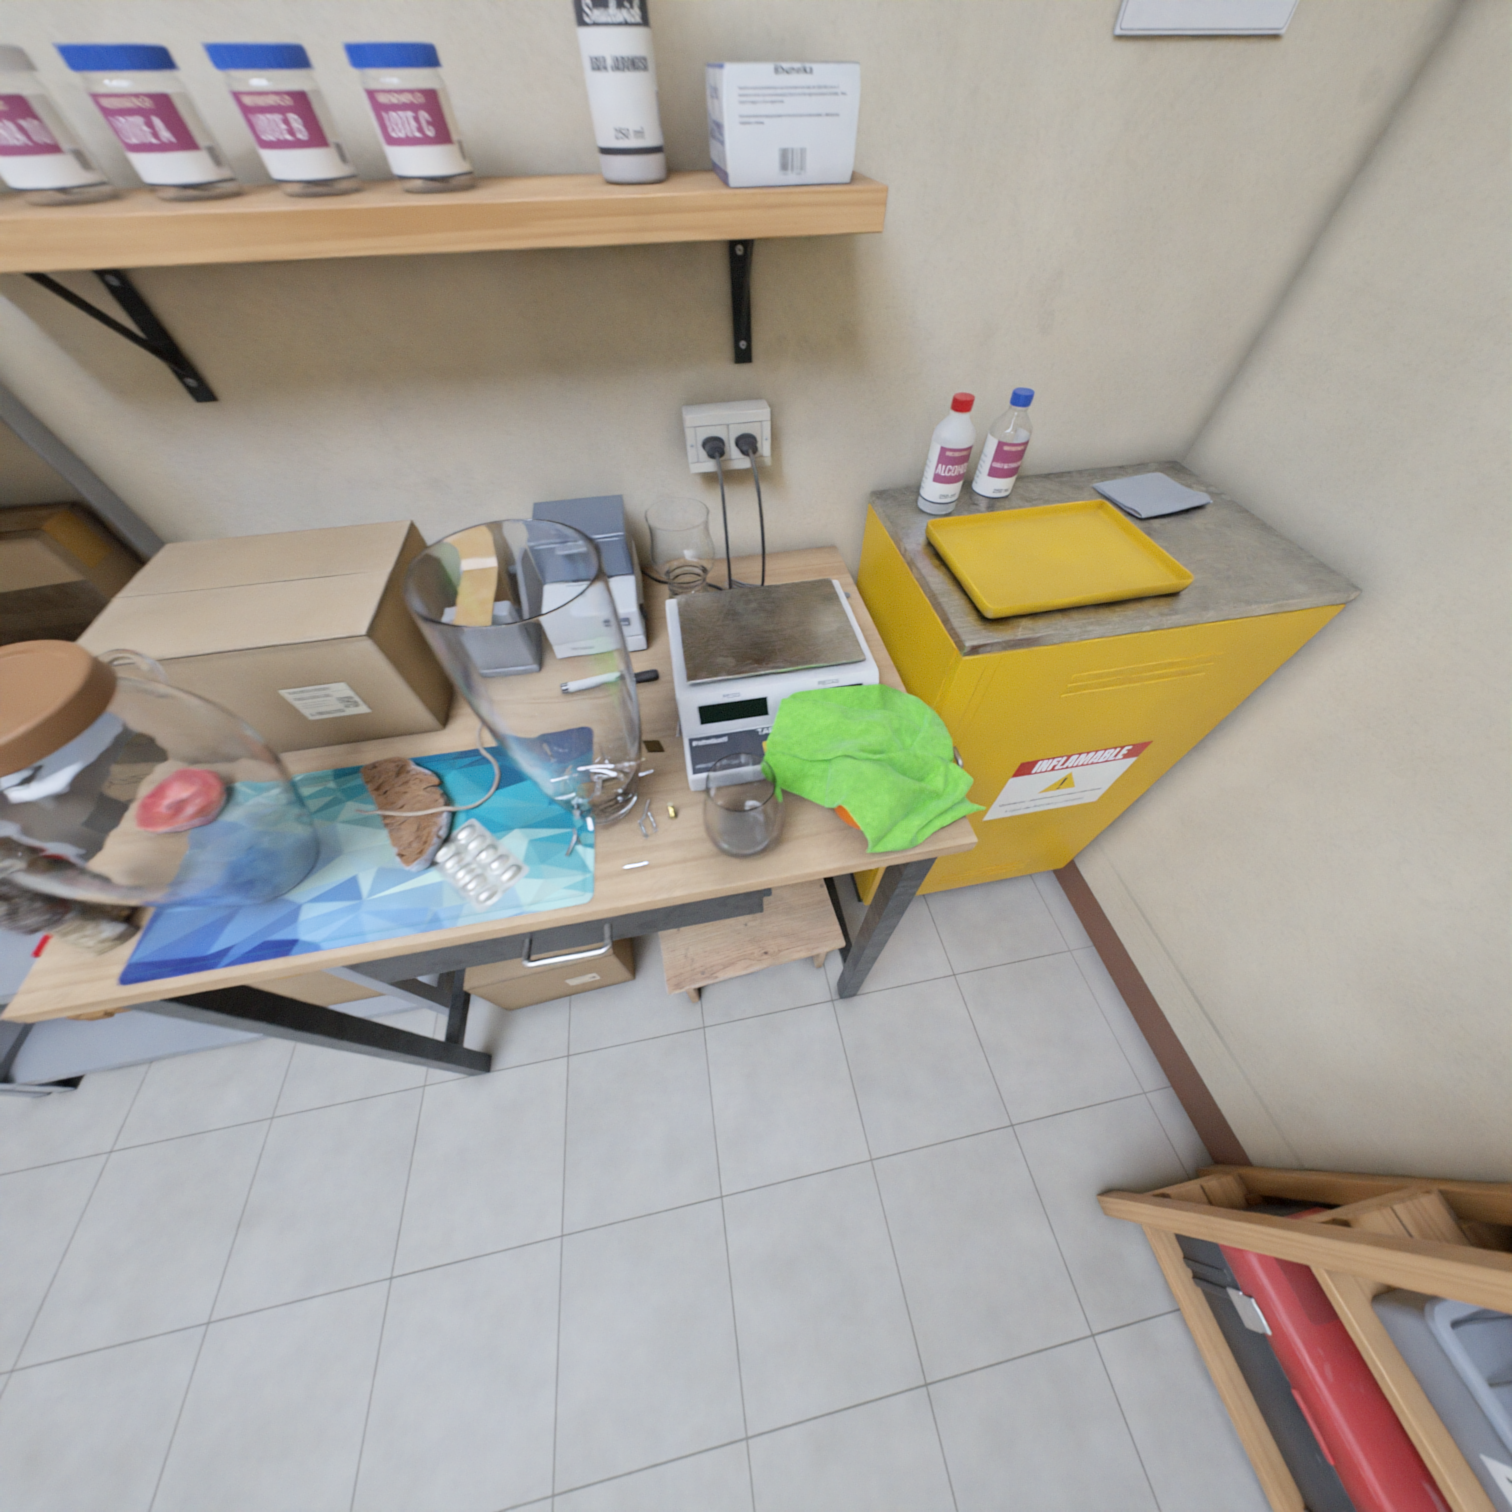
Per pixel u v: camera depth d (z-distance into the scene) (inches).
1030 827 44.34
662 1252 39.78
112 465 25.30
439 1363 36.45
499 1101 45.61
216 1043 44.24
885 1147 43.55
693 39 18.73
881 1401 35.31
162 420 24.32
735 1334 37.20
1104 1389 35.58
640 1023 49.25
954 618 25.83
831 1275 38.98
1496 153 21.29
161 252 16.44
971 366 28.92
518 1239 40.26
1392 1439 26.27
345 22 17.20
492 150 19.87
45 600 26.09
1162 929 44.32
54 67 16.88
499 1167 42.89
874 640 30.26
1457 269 22.77
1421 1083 28.49
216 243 16.50
